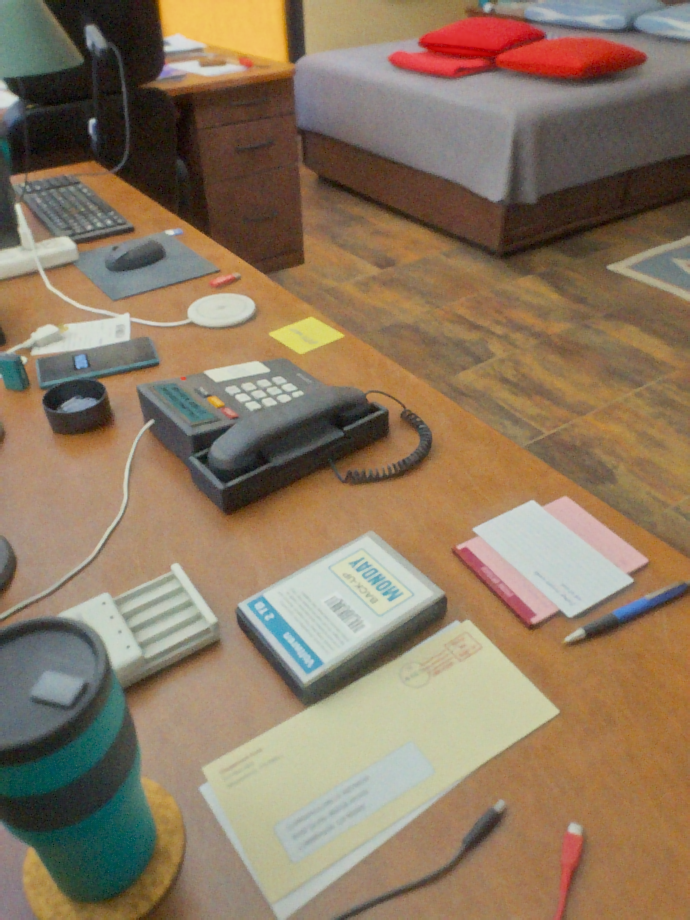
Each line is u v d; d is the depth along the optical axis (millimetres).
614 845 473
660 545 687
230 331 1045
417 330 2601
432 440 826
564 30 4104
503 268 3008
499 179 2713
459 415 864
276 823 487
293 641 576
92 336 1042
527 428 2114
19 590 661
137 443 815
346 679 578
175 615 615
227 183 2720
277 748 530
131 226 1358
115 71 1937
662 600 625
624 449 2024
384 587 618
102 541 704
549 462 1987
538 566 660
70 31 1811
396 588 617
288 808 495
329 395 783
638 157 3156
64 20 1789
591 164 3013
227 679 580
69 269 1234
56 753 347
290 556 687
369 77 3275
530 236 3076
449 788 505
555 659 588
